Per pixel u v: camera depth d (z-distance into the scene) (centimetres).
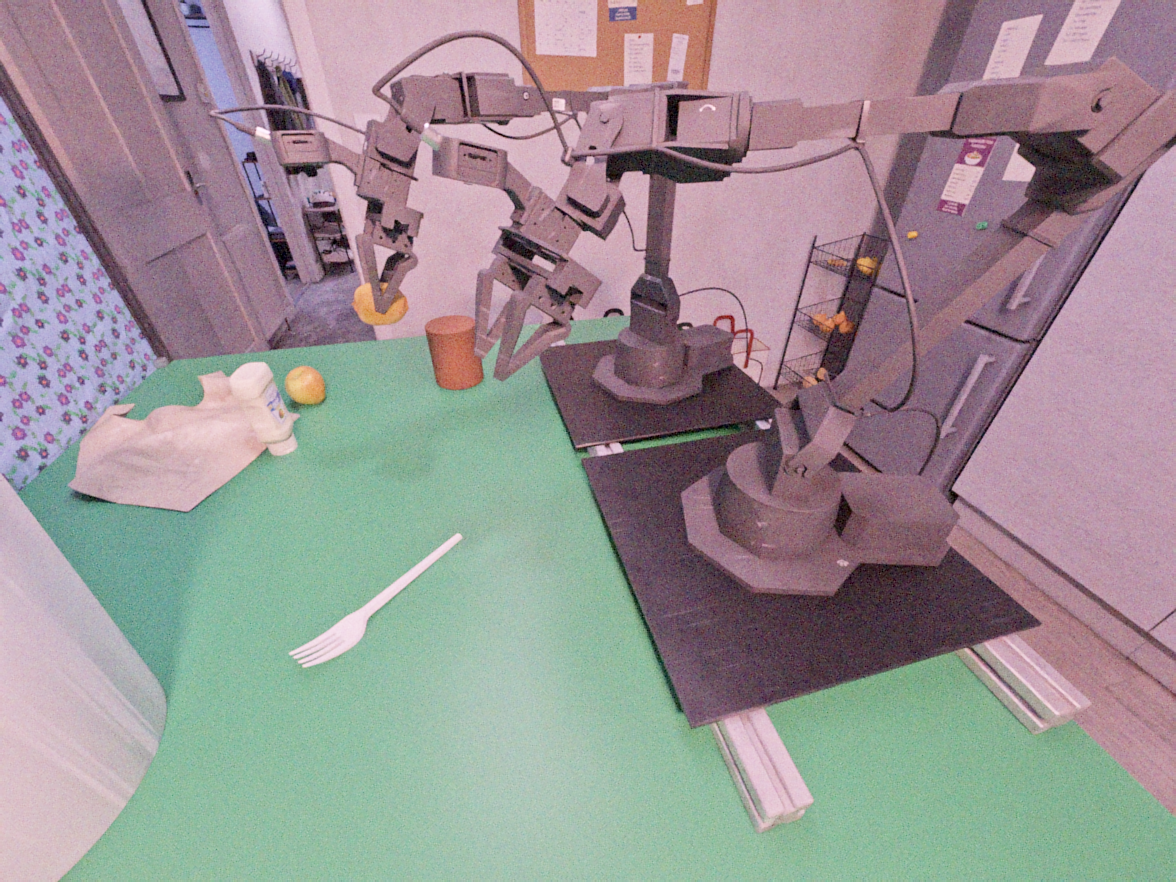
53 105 148.7
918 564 51.5
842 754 40.5
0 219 73.2
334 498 67.9
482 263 190.3
